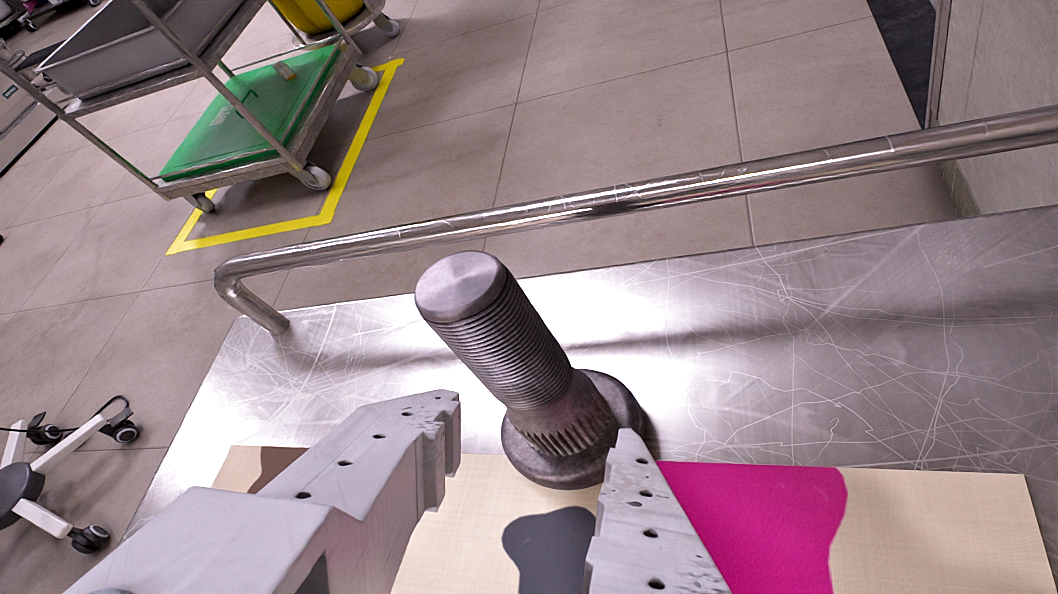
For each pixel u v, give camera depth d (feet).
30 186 10.115
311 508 0.229
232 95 5.545
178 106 9.988
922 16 4.967
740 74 5.344
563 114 5.927
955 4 3.187
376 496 0.286
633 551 0.262
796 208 4.215
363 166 6.666
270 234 6.470
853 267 0.642
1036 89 2.439
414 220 5.711
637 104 5.604
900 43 4.862
